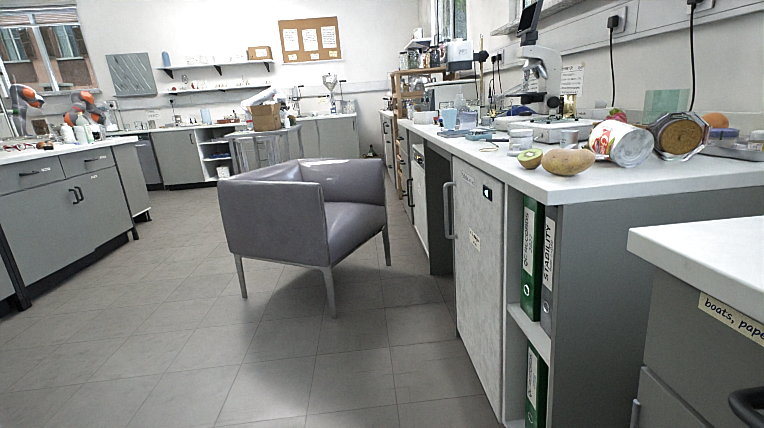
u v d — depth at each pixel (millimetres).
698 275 374
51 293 2519
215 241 3253
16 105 4696
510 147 1115
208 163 5693
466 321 1486
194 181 5510
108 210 3120
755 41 1015
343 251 1954
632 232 460
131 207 3734
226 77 5830
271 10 5617
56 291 2542
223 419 1373
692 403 438
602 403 803
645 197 678
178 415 1410
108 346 1877
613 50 1550
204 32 5639
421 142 2703
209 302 2219
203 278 2547
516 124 1344
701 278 371
